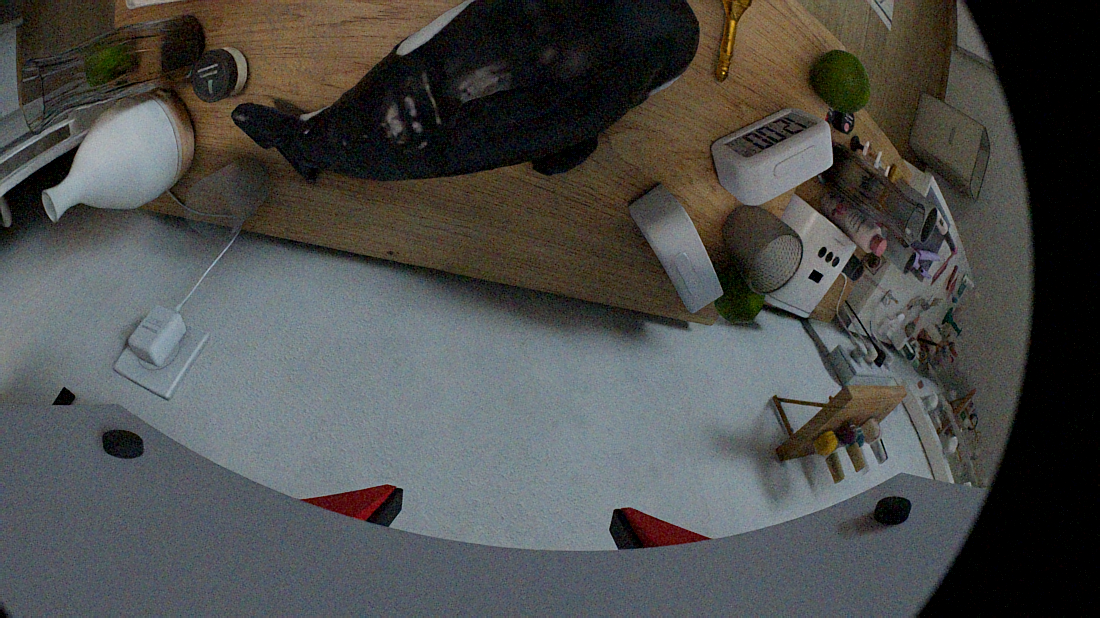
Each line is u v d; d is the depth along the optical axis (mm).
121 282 309
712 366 401
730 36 211
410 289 416
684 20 174
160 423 211
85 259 314
